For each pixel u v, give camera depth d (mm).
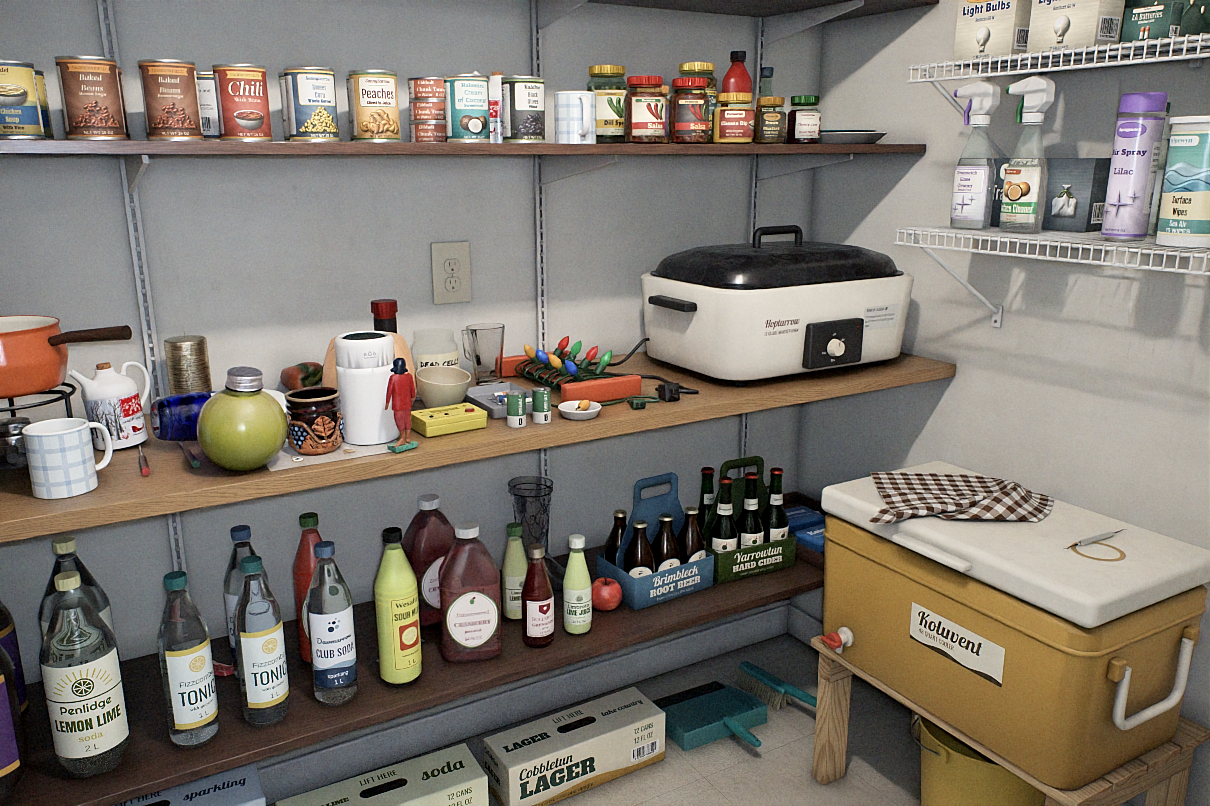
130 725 1609
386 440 1544
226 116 1440
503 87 1661
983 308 2043
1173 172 1431
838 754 2095
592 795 2063
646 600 2009
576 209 2105
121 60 1603
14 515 1248
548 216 2073
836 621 1959
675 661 2552
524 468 2188
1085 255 1829
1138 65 1698
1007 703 1613
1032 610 1544
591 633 1906
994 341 2030
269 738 1570
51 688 1420
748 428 2499
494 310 2058
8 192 1565
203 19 1651
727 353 1878
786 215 2416
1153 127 1484
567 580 1871
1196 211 1413
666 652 2528
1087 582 1503
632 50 2087
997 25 1646
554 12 1873
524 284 2081
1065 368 1896
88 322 1666
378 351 1503
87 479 1328
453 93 1610
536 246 2065
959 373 2120
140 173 1452
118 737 1480
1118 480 1833
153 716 1634
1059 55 1588
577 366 1978
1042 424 1958
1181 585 1566
